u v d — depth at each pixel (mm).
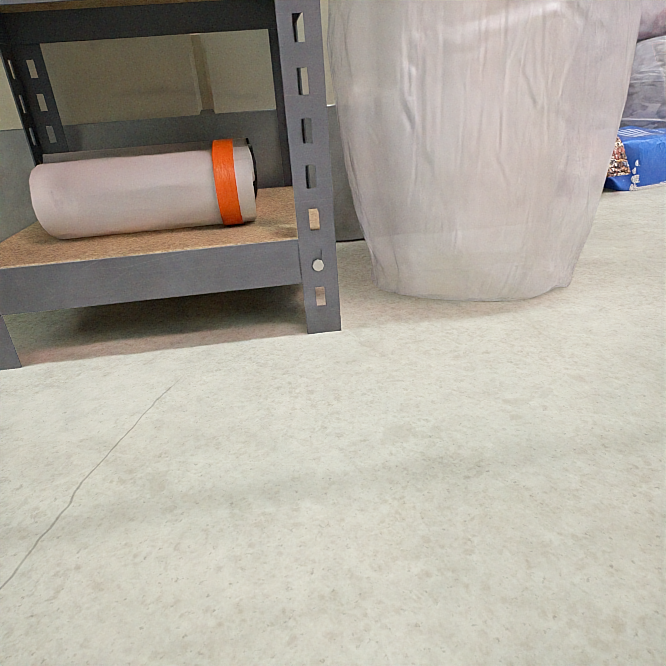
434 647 225
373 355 468
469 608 240
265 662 224
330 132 732
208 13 627
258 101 704
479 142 448
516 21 419
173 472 341
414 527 286
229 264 477
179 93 687
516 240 498
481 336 488
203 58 680
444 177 463
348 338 503
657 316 501
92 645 236
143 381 454
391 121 464
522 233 494
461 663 218
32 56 625
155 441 373
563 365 430
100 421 401
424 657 221
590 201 523
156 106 690
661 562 256
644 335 468
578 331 484
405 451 345
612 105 488
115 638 239
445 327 510
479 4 414
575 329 488
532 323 505
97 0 567
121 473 344
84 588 264
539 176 472
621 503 291
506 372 426
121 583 266
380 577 259
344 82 498
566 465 322
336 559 270
